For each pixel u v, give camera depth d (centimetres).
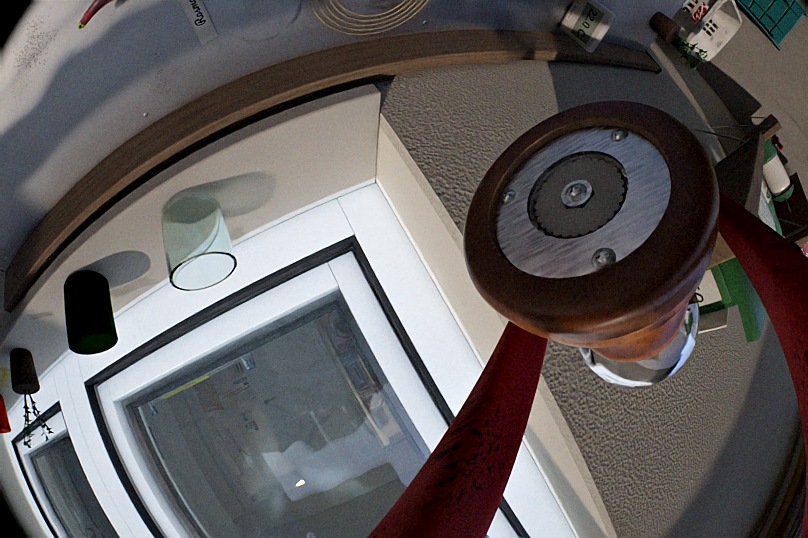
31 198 10.7
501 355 6.6
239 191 26.4
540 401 24.5
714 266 12.7
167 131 19.8
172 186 19.7
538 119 31.5
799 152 42.5
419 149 26.9
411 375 35.6
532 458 32.2
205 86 20.9
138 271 24.9
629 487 20.1
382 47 26.7
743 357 28.3
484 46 29.9
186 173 19.8
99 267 19.3
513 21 31.3
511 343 6.9
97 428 21.6
